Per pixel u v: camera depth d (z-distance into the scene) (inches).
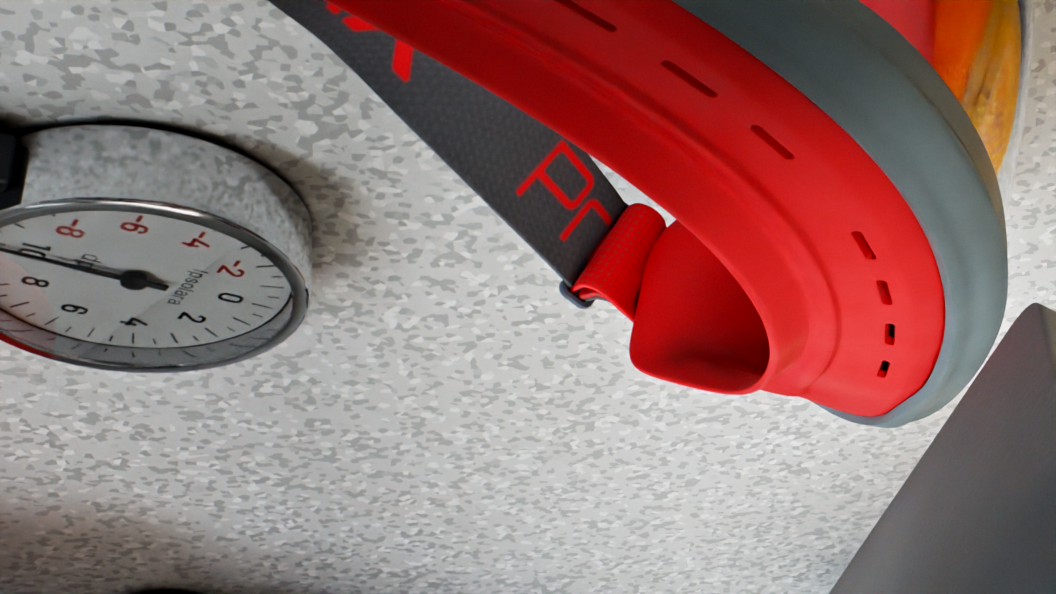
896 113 6.45
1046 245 12.88
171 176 9.77
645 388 13.75
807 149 6.55
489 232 11.47
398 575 16.10
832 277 7.59
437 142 9.66
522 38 5.97
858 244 7.28
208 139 10.14
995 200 7.34
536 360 13.06
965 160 6.86
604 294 10.19
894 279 7.57
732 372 9.71
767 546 17.03
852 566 5.43
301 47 9.59
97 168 9.60
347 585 16.10
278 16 9.34
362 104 10.10
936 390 8.86
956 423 5.02
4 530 13.97
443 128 9.66
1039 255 12.99
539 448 14.34
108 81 9.56
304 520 14.75
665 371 9.95
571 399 13.69
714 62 6.05
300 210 10.62
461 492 14.81
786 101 6.30
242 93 9.84
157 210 9.66
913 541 4.85
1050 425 4.12
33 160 9.60
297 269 10.43
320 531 14.99
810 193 6.87
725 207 6.92
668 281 10.33
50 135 9.68
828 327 8.08
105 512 14.00
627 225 10.44
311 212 10.94
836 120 6.37
